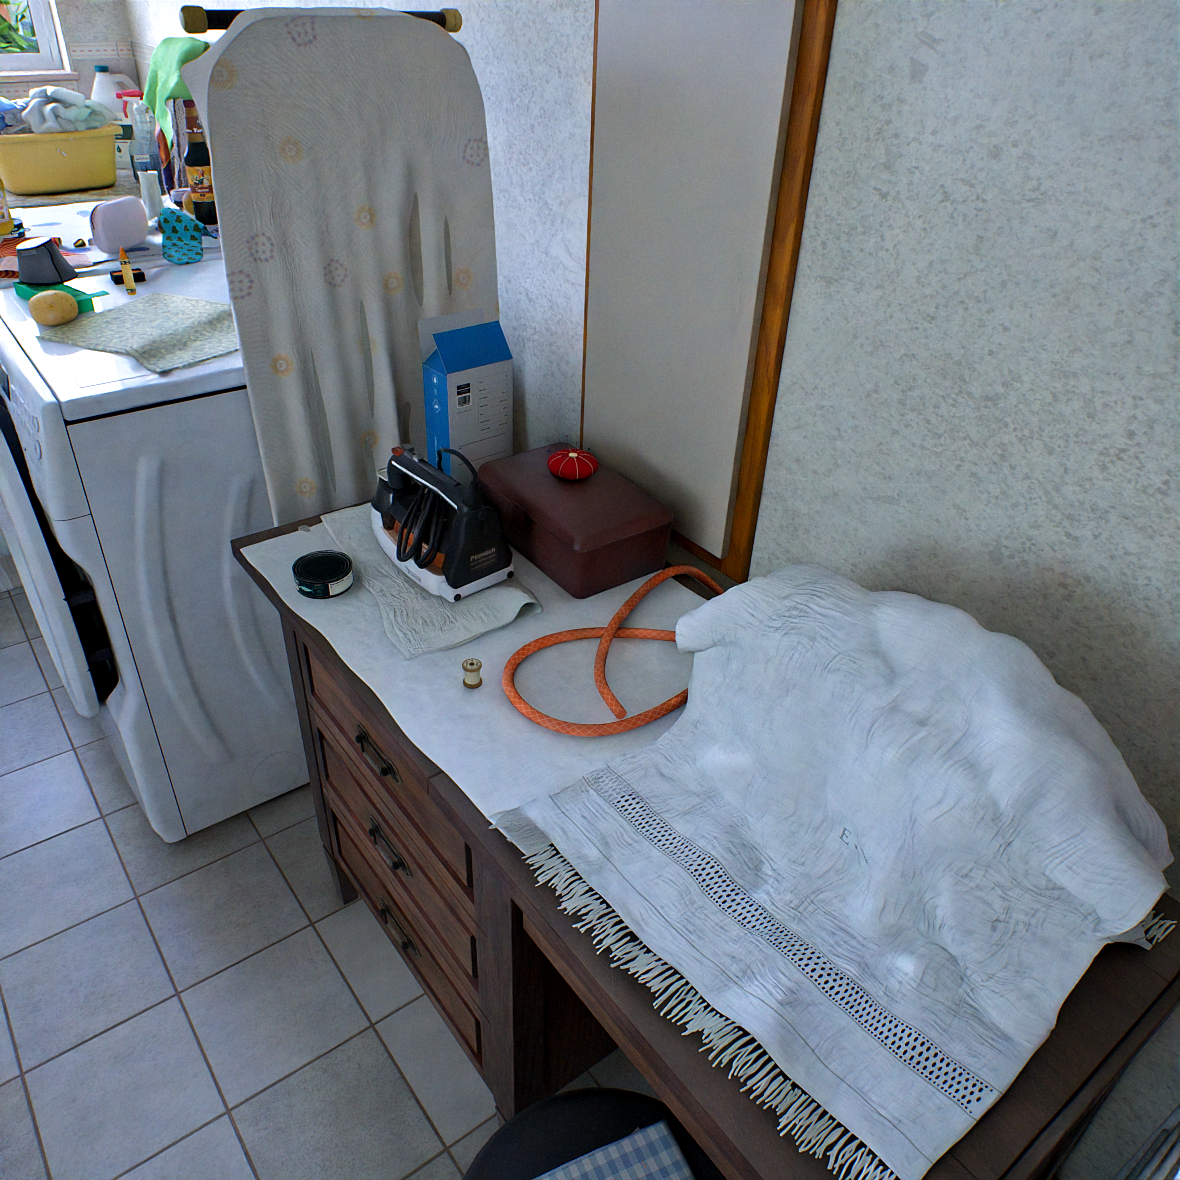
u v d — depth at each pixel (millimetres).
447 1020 1406
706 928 890
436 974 1374
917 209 1042
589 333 1544
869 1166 715
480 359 1486
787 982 838
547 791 1036
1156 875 713
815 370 1232
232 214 1341
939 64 970
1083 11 846
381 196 1466
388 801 1285
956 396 1077
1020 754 762
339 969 1673
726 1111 750
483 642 1262
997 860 784
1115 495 965
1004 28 906
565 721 1115
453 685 1185
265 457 1521
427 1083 1505
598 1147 1004
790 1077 770
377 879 1482
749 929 890
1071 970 780
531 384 1801
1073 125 884
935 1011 821
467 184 1544
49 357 1518
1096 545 998
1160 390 897
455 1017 1365
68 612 1534
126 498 1491
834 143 1101
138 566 1556
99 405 1399
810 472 1296
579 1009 1261
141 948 1691
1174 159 826
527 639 1273
